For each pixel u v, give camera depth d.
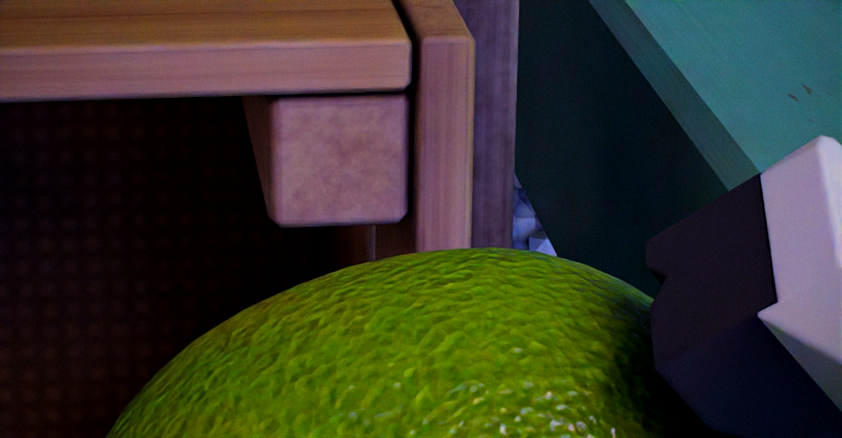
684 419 0.173
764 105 0.527
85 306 0.506
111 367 0.512
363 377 0.172
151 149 0.496
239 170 0.501
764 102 0.529
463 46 0.377
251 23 0.381
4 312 0.504
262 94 0.376
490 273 0.180
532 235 1.408
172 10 0.387
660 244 0.174
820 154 0.169
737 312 0.162
